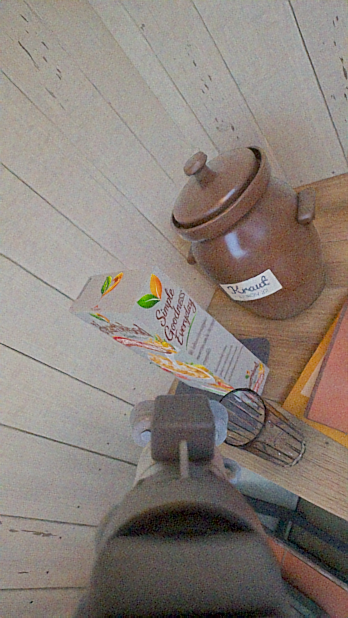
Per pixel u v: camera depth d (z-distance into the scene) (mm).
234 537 105
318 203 692
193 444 146
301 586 491
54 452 546
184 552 101
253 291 518
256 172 434
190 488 116
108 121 580
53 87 511
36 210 504
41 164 505
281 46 485
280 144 631
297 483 438
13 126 475
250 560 99
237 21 480
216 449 176
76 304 475
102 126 573
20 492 511
